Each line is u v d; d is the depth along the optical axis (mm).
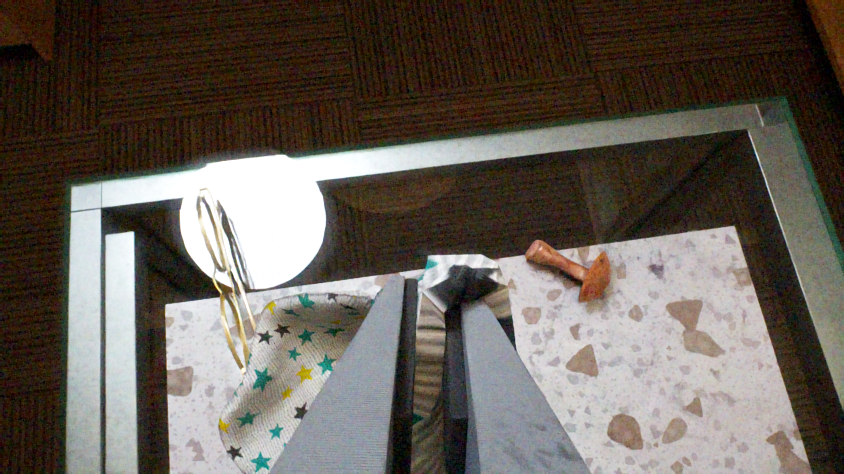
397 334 80
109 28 1594
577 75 1621
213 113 1533
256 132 1523
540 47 1642
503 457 57
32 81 1536
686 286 453
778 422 426
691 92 1623
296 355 404
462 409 71
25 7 1454
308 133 1530
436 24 1648
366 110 1558
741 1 1725
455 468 73
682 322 445
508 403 66
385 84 1583
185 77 1561
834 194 1552
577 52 1644
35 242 1409
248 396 379
